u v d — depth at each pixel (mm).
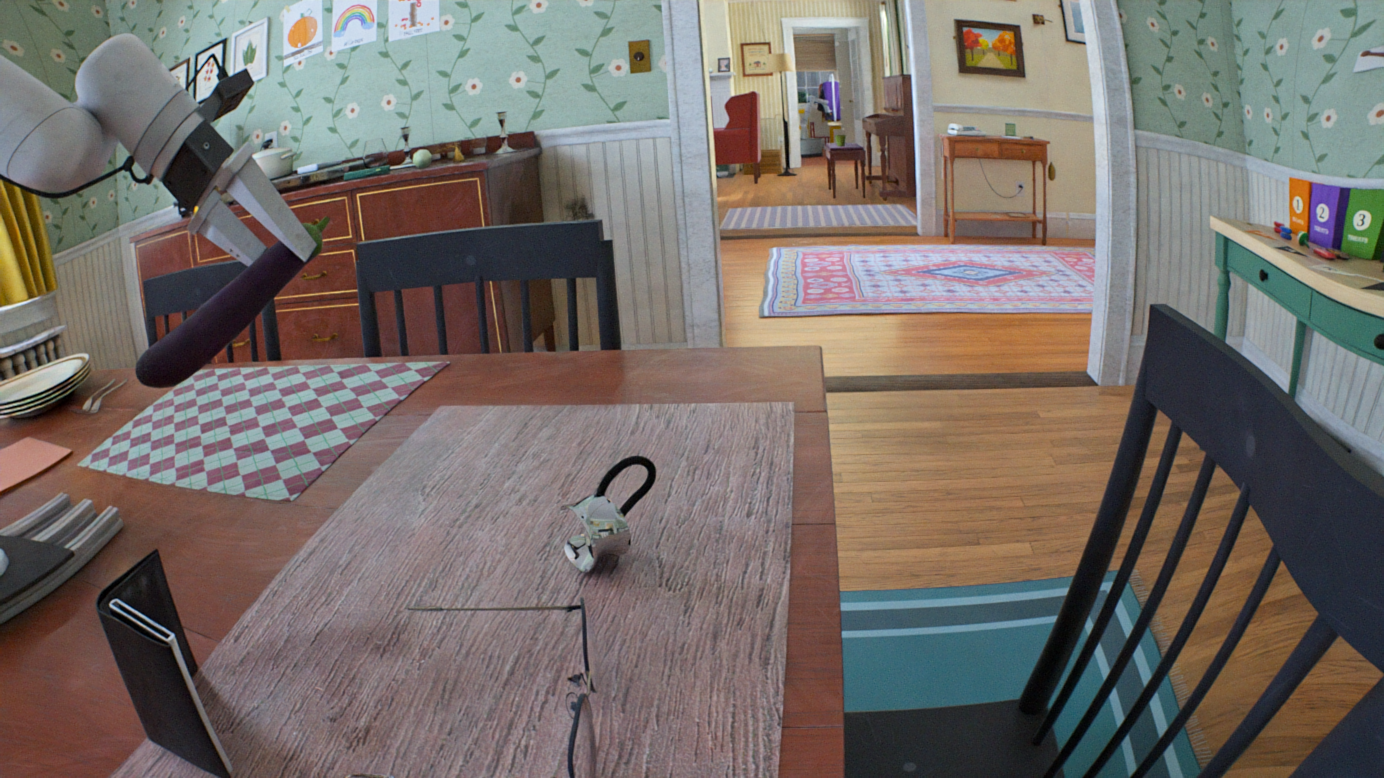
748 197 7721
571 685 384
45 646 349
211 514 566
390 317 2289
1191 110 2143
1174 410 483
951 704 1243
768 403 732
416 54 2473
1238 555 1431
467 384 841
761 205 7130
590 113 2492
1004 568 1633
